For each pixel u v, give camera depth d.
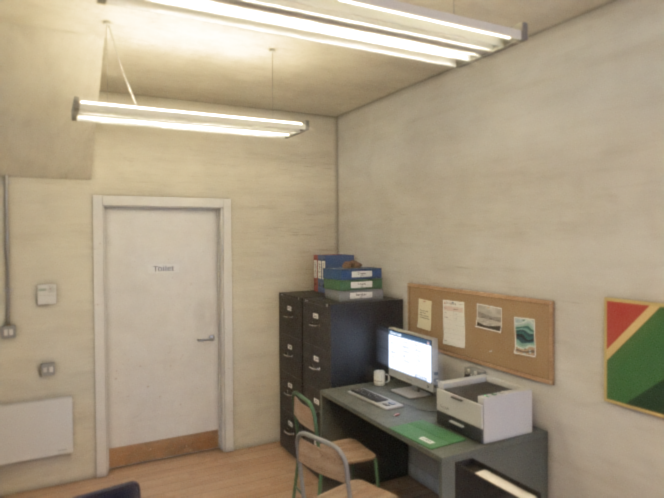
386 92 4.132
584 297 2.707
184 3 1.428
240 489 3.845
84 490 3.847
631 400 2.477
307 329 4.139
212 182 4.439
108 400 4.178
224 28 2.837
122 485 1.928
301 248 4.822
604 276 2.608
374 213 4.428
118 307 4.203
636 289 2.467
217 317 4.571
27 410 3.769
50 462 3.911
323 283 4.571
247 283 4.591
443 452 2.640
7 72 3.000
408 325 4.003
